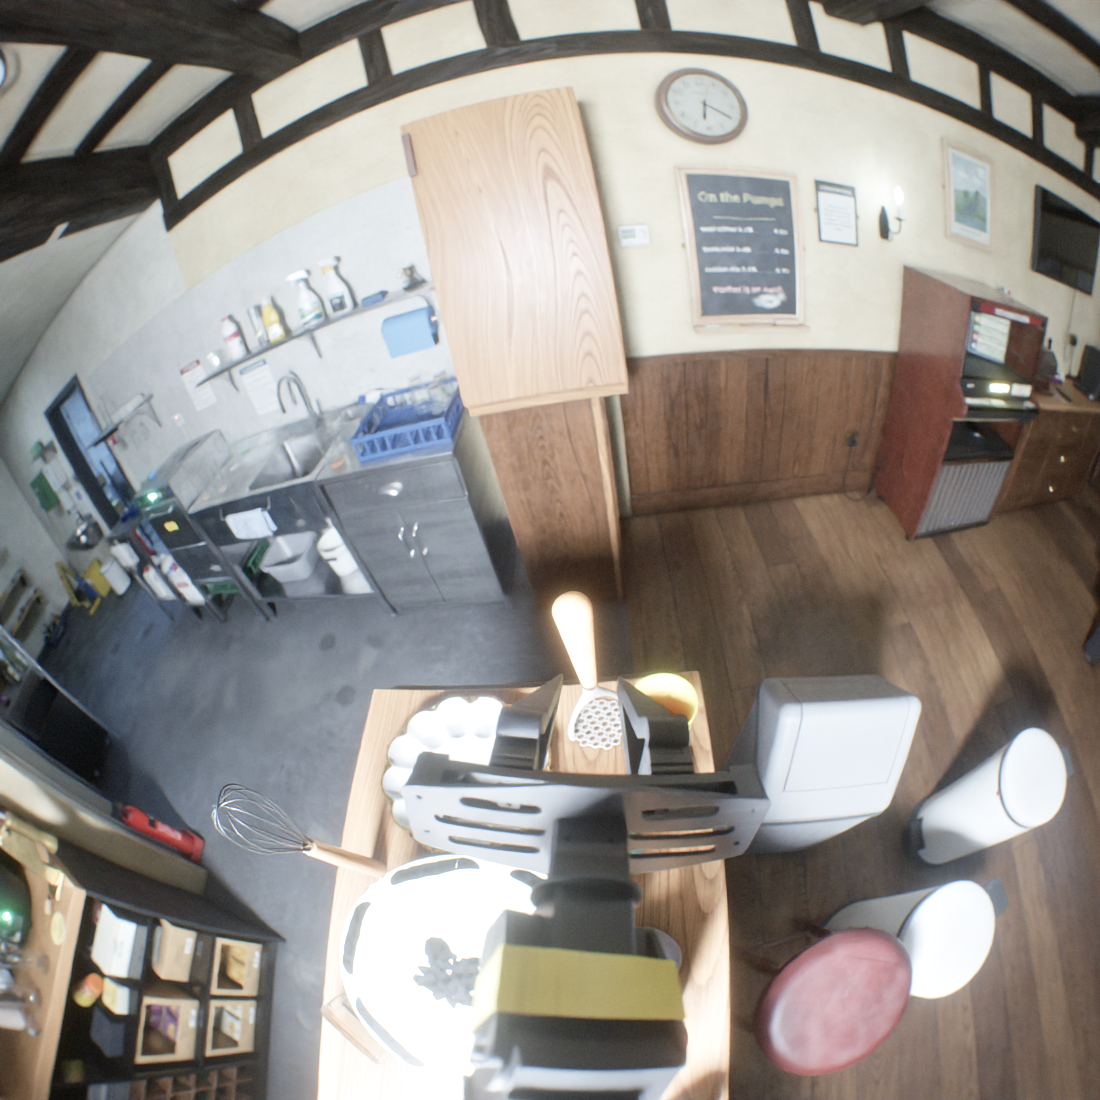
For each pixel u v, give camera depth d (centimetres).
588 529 180.6
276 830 137.6
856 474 222.3
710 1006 24.8
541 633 203.4
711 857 15.3
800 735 71.1
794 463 222.3
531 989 7.0
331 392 201.2
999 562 159.5
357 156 123.9
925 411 155.2
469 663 197.3
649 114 113.8
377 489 169.8
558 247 110.5
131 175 84.5
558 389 136.1
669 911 36.6
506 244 110.4
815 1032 25.9
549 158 94.0
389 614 228.0
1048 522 161.1
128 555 199.1
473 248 111.2
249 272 153.1
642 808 14.5
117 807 87.4
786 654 168.0
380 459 164.9
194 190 114.0
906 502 186.3
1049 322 121.5
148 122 69.4
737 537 223.5
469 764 16.8
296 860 127.0
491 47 91.8
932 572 173.0
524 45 91.7
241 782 156.1
